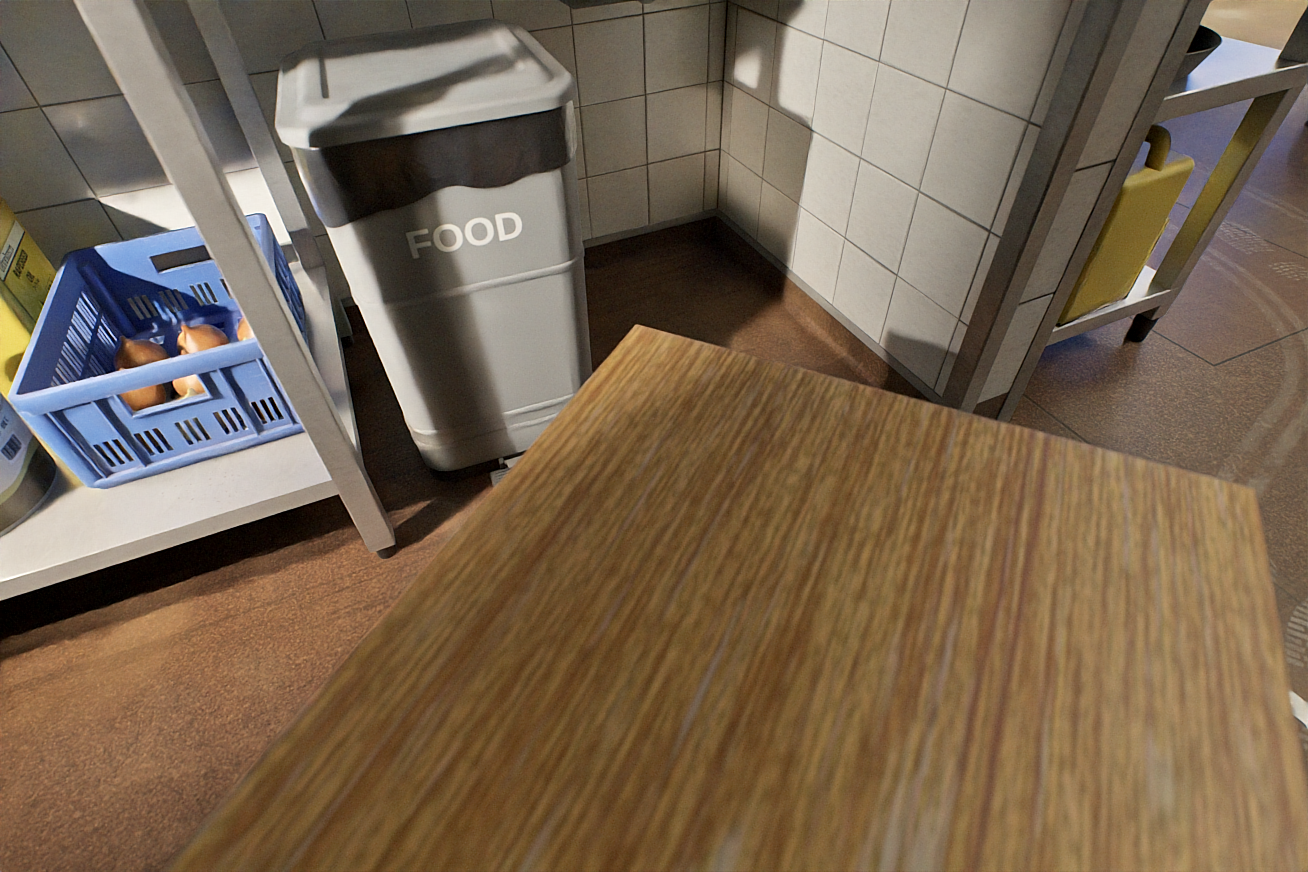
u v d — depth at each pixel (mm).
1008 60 851
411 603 515
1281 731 422
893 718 438
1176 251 1242
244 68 1093
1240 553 517
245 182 1240
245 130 1137
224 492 901
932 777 411
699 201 1659
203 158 620
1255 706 434
